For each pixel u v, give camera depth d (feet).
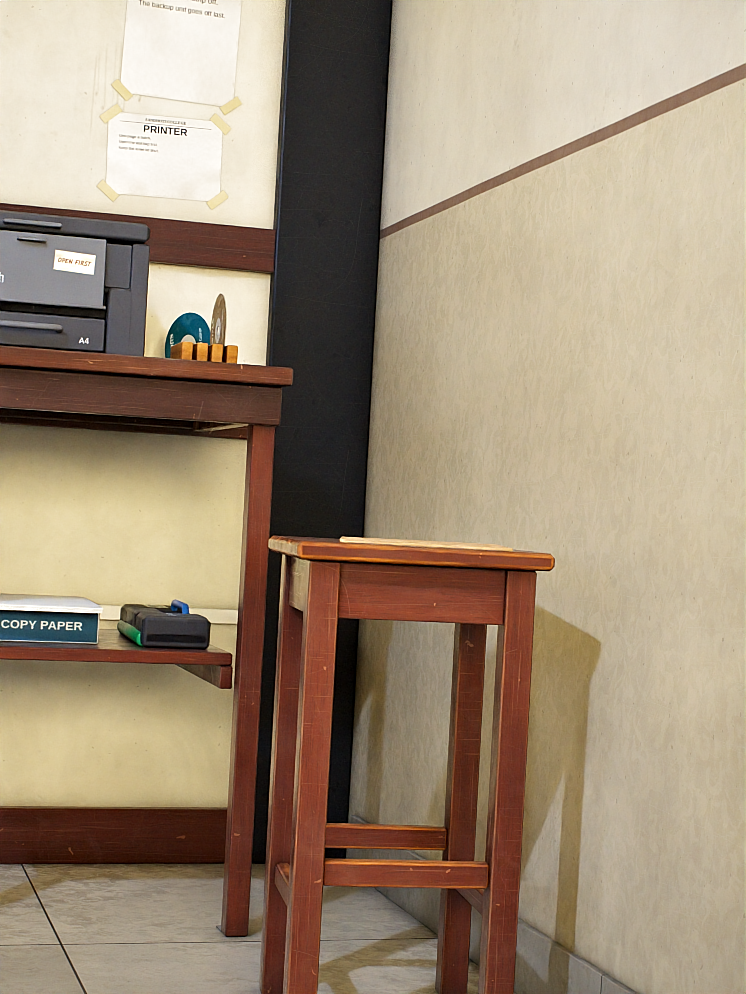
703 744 6.636
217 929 9.106
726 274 6.661
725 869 6.422
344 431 10.958
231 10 10.821
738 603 6.439
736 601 6.454
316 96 10.888
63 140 10.544
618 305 7.577
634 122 7.518
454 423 9.508
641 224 7.399
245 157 10.859
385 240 10.906
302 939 7.116
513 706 7.259
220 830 10.778
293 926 7.110
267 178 10.900
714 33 6.855
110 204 10.627
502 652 7.263
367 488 10.989
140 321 9.210
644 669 7.148
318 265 10.901
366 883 7.189
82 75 10.573
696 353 6.862
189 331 10.265
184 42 10.741
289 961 7.113
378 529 10.722
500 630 7.316
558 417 8.142
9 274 8.998
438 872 7.239
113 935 8.859
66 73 10.545
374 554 7.102
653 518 7.145
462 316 9.477
